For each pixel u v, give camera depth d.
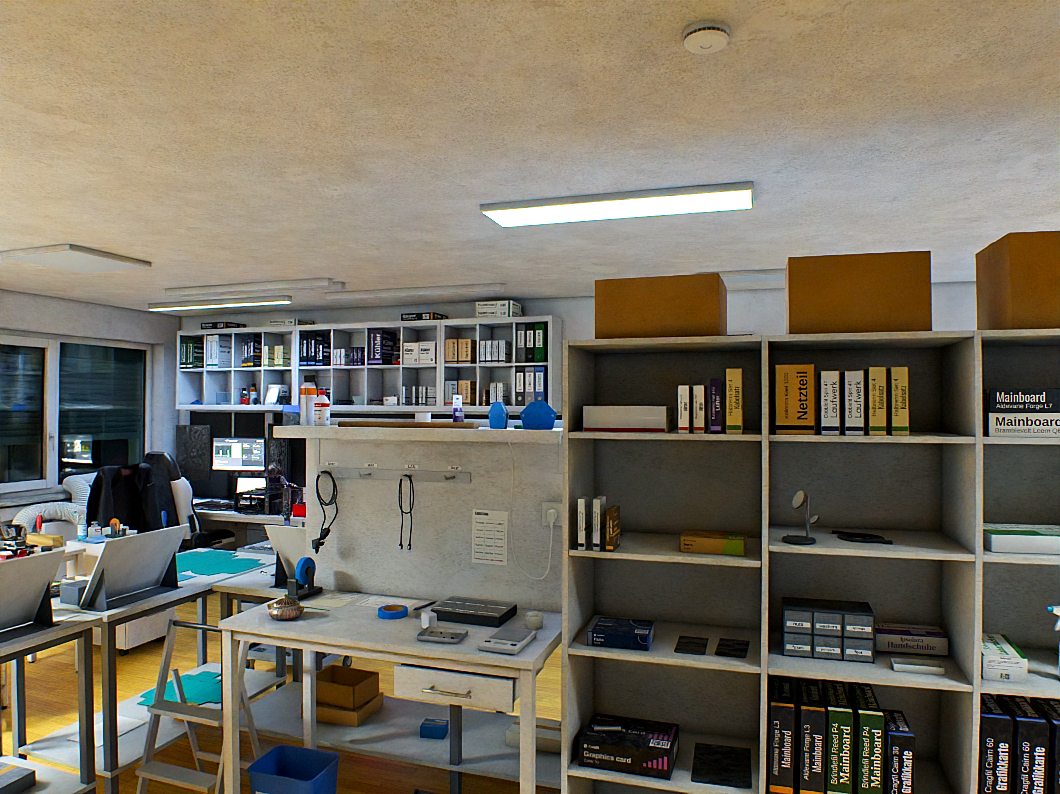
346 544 2.991
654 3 1.591
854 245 4.013
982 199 3.068
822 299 2.122
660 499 2.609
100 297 5.999
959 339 2.047
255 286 5.311
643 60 1.865
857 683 2.281
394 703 3.508
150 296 5.963
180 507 5.906
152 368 7.154
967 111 2.143
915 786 2.141
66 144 2.431
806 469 2.457
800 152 2.538
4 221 3.450
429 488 2.879
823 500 2.437
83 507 5.774
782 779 2.095
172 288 5.556
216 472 7.133
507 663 2.201
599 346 2.362
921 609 2.333
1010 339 2.034
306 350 6.501
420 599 2.874
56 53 1.784
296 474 6.837
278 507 6.081
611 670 2.649
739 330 5.619
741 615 2.511
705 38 1.679
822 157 2.586
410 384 6.340
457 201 3.195
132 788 3.006
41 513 5.550
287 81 1.983
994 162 2.592
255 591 3.186
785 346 2.332
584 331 6.006
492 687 2.227
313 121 2.273
